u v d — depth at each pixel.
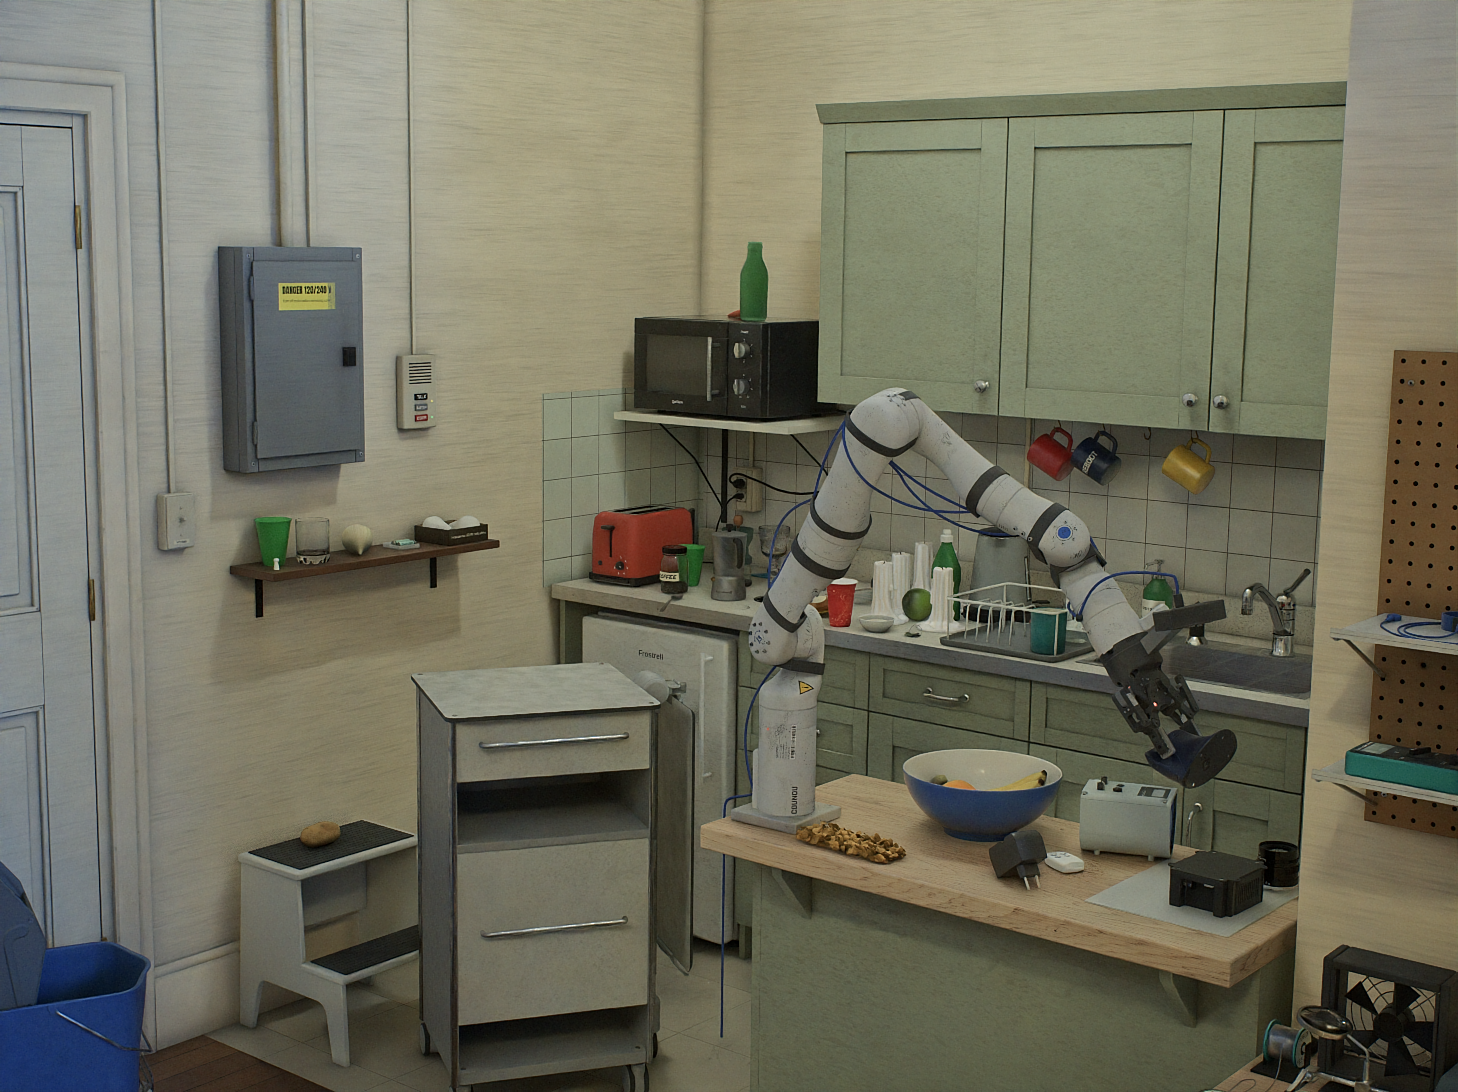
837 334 4.995
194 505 4.415
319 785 4.780
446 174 4.886
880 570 4.802
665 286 5.559
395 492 4.867
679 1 5.478
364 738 4.875
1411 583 2.500
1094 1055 2.830
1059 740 4.386
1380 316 2.510
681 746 4.239
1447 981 2.374
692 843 4.203
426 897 4.338
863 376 4.967
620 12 5.301
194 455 4.401
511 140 5.043
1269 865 2.832
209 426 4.423
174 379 4.339
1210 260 4.333
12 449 4.063
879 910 3.048
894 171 4.841
